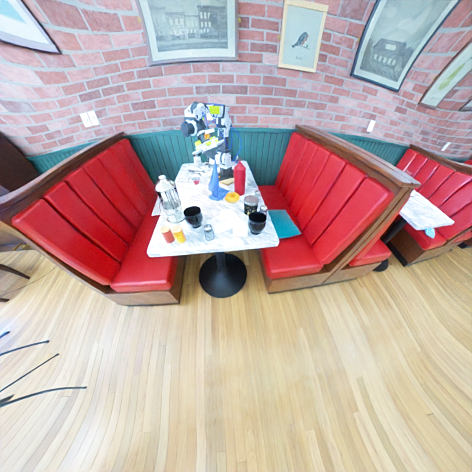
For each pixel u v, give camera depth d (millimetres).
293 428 637
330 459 538
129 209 1071
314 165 1002
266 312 1145
